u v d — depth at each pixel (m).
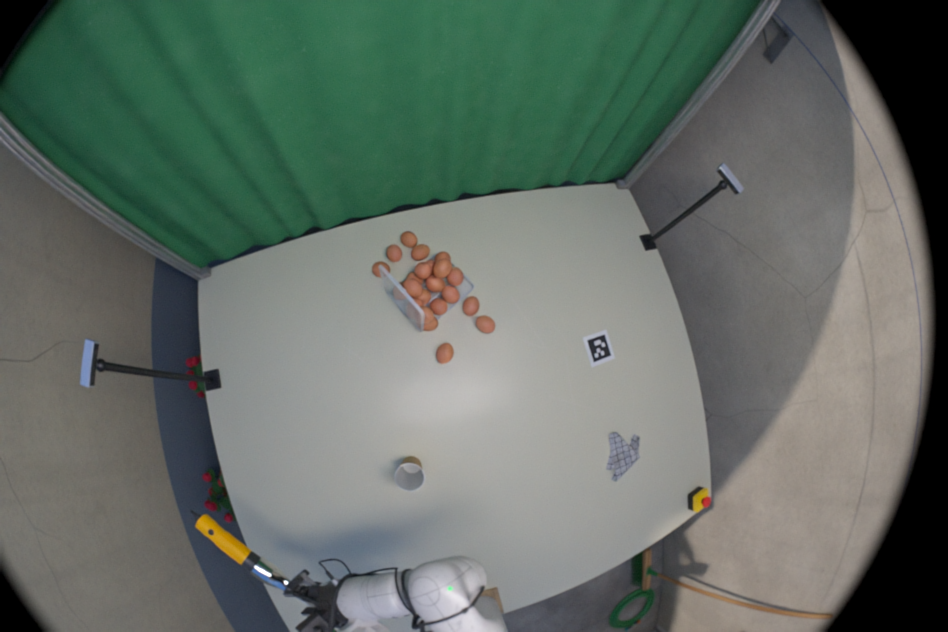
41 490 0.216
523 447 0.766
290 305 0.831
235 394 0.767
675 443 0.769
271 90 0.395
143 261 0.969
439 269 0.777
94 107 0.197
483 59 0.451
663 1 0.244
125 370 0.421
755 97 0.438
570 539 0.702
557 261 0.888
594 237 0.914
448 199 0.909
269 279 0.847
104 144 0.276
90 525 0.354
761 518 0.606
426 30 0.359
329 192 0.744
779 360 0.646
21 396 0.250
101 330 0.680
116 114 0.248
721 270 0.909
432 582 0.248
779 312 0.635
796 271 0.527
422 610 0.236
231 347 0.797
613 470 0.752
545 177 0.898
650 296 0.877
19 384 0.251
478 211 0.915
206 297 0.827
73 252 0.539
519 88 0.522
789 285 0.570
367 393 0.786
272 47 0.316
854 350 0.276
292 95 0.429
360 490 0.727
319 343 0.811
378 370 0.801
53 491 0.264
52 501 0.242
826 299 0.403
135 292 0.905
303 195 0.705
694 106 0.510
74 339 0.534
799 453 0.490
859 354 0.251
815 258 0.429
